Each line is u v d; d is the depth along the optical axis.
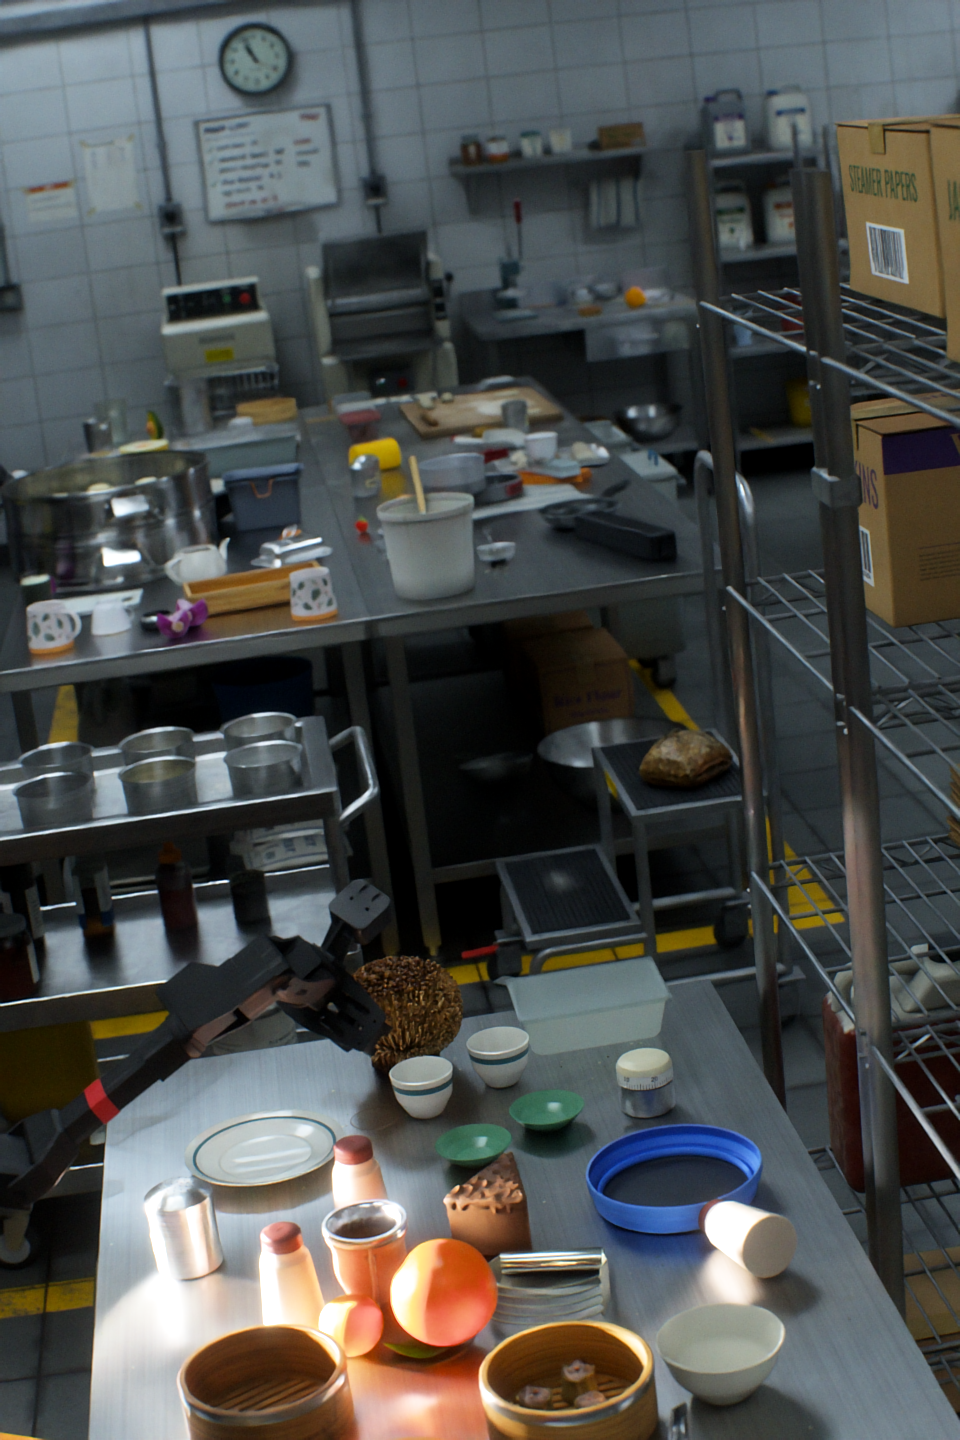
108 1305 2.235
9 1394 3.557
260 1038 4.055
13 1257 3.933
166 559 5.437
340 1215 2.179
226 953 3.973
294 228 9.719
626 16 9.651
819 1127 4.139
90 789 3.993
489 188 9.779
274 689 5.746
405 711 4.927
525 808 5.356
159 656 4.799
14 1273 3.941
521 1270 2.201
